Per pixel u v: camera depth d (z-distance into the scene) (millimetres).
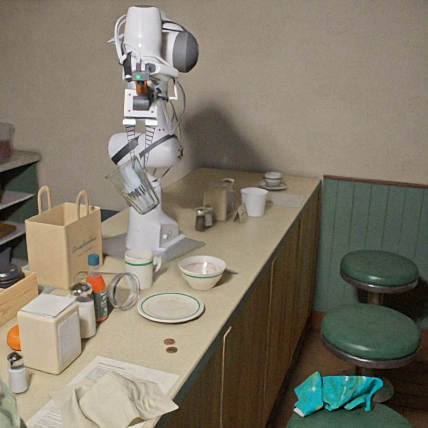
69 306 1170
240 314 1567
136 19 1209
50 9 3211
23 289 1413
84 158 3416
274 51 2856
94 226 1659
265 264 1802
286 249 2172
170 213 2286
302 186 2783
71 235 1542
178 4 2953
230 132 3058
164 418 1059
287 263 2236
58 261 1539
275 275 1975
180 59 1300
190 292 1563
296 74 2852
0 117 3543
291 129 2941
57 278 1558
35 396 1077
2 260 3500
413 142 2752
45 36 3272
